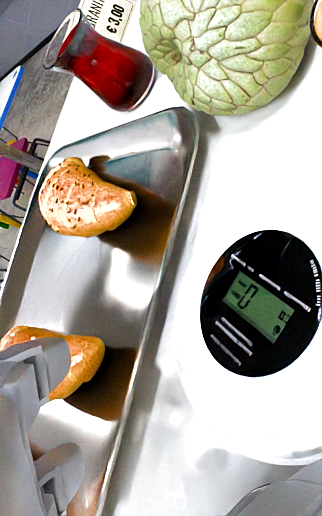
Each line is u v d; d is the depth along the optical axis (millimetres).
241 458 196
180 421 233
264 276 176
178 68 242
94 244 361
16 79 1673
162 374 256
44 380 178
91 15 456
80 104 504
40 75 4284
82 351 281
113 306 311
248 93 224
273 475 181
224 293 195
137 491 240
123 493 248
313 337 152
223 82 221
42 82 4127
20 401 139
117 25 467
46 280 412
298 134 233
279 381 157
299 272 164
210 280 199
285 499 102
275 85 225
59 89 3614
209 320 192
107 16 463
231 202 257
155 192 315
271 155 244
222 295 195
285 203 183
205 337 191
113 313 308
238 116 277
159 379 256
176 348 218
